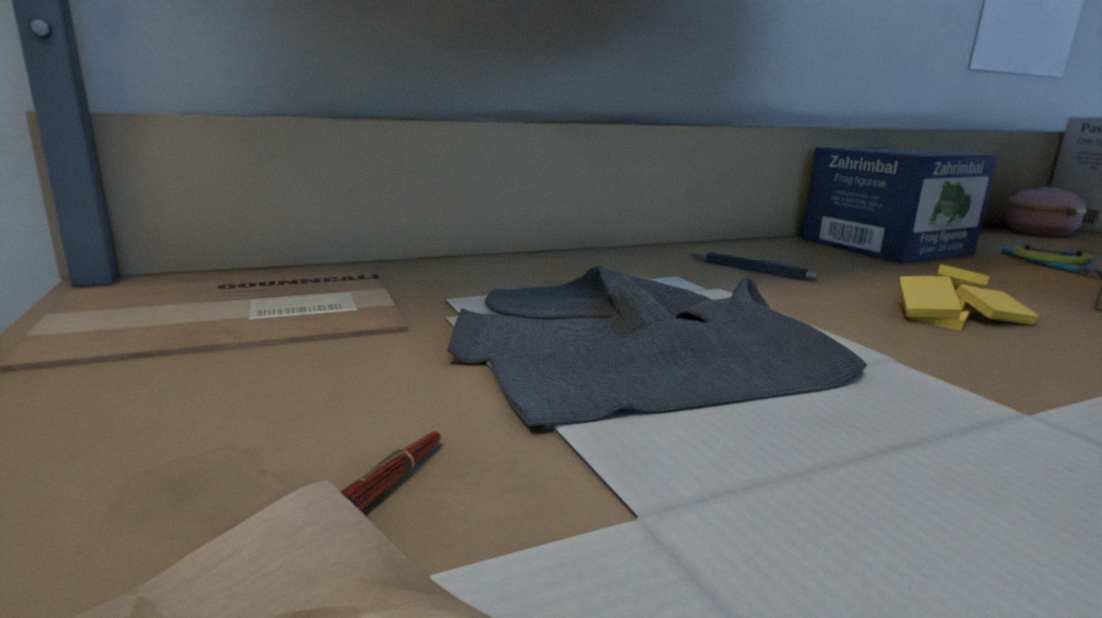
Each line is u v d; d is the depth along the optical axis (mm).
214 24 575
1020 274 689
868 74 868
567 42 700
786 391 370
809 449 312
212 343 419
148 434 313
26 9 478
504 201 694
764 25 786
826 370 390
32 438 307
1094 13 998
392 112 653
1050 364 439
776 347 422
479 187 679
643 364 396
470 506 265
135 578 221
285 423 328
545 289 556
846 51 843
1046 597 221
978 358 445
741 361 407
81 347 406
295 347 427
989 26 921
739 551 238
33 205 564
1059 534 255
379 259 662
